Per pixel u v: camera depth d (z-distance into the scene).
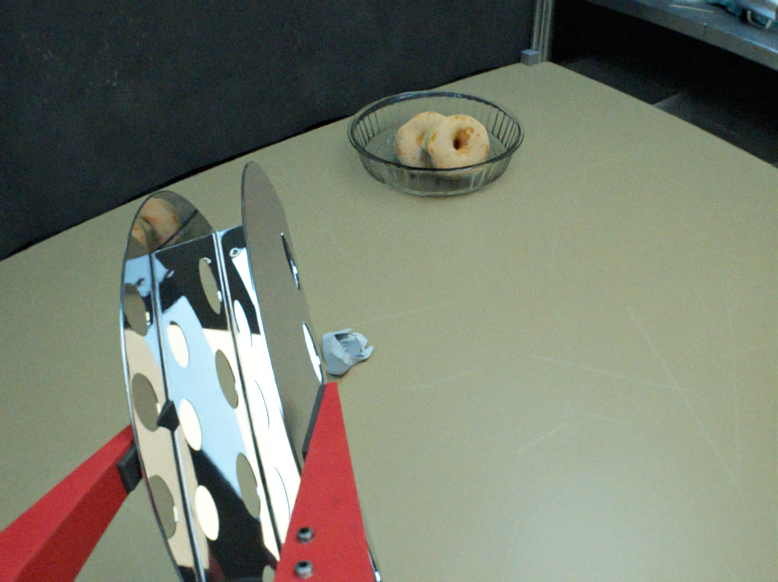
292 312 0.177
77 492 0.096
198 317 0.188
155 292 0.153
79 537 0.090
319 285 0.642
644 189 0.771
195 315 0.185
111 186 0.762
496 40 1.069
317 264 0.669
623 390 0.521
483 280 0.640
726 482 0.441
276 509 0.200
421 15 0.934
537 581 0.394
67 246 0.717
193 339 0.175
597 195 0.761
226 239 0.250
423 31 0.956
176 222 0.193
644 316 0.590
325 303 0.620
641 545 0.408
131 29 0.664
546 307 0.605
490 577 0.399
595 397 0.516
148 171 0.794
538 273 0.646
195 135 0.815
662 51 1.565
